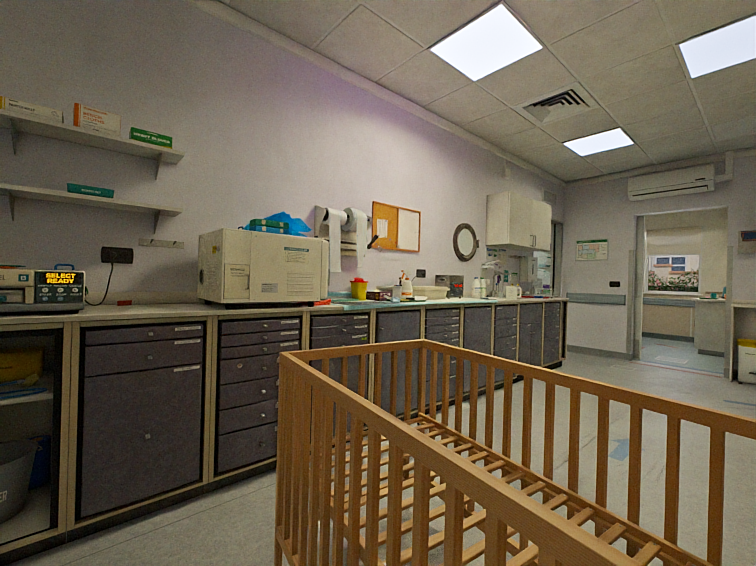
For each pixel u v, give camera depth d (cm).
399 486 65.3
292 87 244.3
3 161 153.6
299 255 191.6
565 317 445.5
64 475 130.0
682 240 695.7
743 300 406.2
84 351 135.2
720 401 325.9
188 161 201.9
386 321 236.1
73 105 168.5
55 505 130.5
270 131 234.3
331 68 261.3
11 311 122.9
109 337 137.5
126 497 141.8
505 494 44.2
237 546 135.3
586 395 332.9
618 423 267.0
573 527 38.5
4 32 153.1
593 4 205.1
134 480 143.5
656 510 164.1
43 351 153.2
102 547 133.0
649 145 406.7
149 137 176.3
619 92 297.4
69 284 133.1
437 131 349.4
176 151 179.6
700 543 143.6
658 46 239.3
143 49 186.7
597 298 520.5
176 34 196.8
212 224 211.2
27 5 157.7
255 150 227.8
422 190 336.2
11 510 133.2
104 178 176.8
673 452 81.9
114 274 180.2
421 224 336.1
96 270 175.4
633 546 88.2
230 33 216.1
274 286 182.3
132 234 184.9
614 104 317.1
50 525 129.7
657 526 153.1
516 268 461.8
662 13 211.3
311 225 256.3
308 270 195.5
